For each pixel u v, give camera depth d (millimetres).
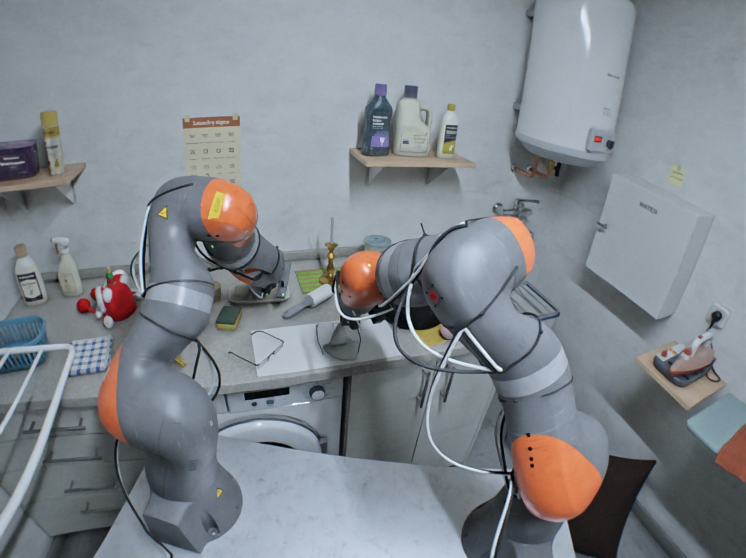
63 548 1238
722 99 1129
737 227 1143
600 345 1875
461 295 568
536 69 1425
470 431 1659
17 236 1256
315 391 1218
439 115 1635
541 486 579
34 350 712
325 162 1579
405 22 1395
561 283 2132
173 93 1257
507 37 1545
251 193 1539
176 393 654
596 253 1690
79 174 1257
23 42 988
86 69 1098
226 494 827
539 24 1354
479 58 1559
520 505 727
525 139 1556
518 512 720
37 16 970
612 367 1797
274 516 871
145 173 1355
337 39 1355
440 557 807
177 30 1153
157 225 745
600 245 1663
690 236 1215
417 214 1839
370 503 934
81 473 1085
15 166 1035
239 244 860
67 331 1145
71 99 1124
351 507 919
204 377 1078
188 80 1254
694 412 1331
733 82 1088
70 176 1102
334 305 1459
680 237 1259
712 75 1147
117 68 1139
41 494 1073
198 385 709
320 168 1585
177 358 1119
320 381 1233
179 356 1137
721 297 1224
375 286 918
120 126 1239
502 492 783
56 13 983
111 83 1155
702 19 1145
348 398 1311
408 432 1501
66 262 1252
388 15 1363
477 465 1883
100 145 1242
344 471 1014
